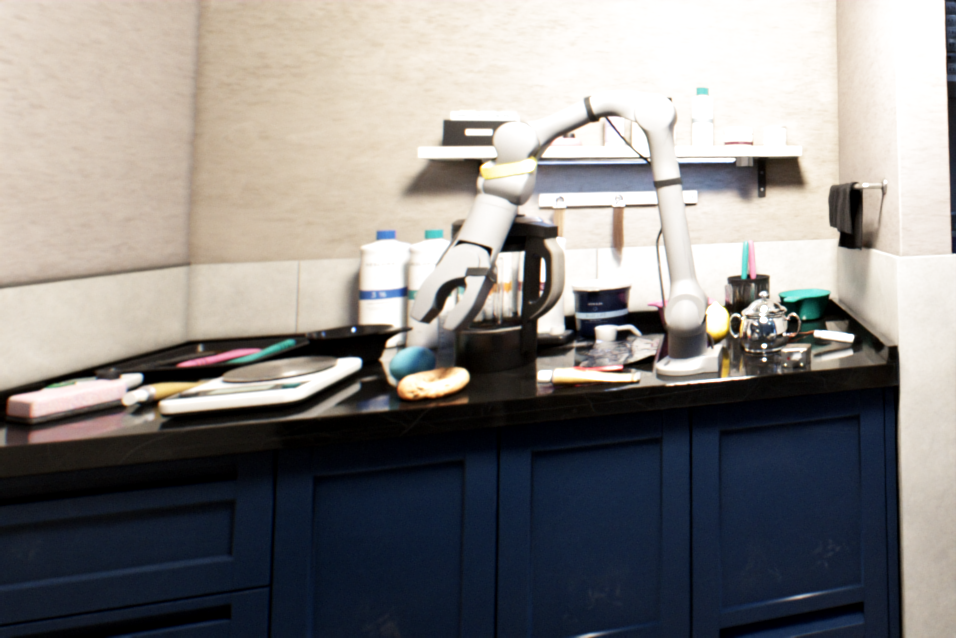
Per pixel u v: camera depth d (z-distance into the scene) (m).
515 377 1.121
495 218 1.071
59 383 1.089
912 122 1.220
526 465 1.013
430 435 0.983
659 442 1.072
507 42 1.591
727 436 1.101
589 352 1.283
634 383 1.066
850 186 1.340
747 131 1.641
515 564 1.000
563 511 1.028
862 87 1.497
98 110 1.196
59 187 1.124
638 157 1.547
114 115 1.227
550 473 1.027
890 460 1.164
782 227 1.734
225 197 1.422
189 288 1.386
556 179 1.598
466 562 0.983
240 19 1.452
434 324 1.368
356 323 1.460
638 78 1.665
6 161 1.040
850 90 1.628
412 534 0.973
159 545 0.896
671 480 1.066
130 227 1.260
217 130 1.427
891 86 1.252
